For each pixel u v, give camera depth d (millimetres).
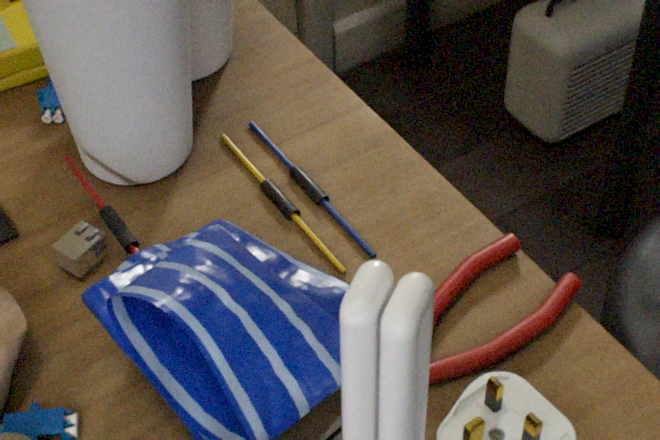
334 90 661
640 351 894
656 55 1474
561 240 1720
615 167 1627
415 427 414
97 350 537
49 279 568
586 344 530
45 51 551
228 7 652
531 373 520
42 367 531
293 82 667
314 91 661
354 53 2002
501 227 1742
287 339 495
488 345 519
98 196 558
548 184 1803
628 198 1669
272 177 613
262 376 475
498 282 557
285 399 478
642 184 1796
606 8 1746
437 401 511
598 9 1745
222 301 485
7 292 527
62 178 618
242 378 468
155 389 520
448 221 586
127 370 528
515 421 479
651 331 905
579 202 1774
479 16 2108
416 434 418
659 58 1479
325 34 1932
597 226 1721
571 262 1690
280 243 580
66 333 544
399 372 366
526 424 463
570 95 1760
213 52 660
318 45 1940
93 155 598
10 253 581
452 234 580
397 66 2016
